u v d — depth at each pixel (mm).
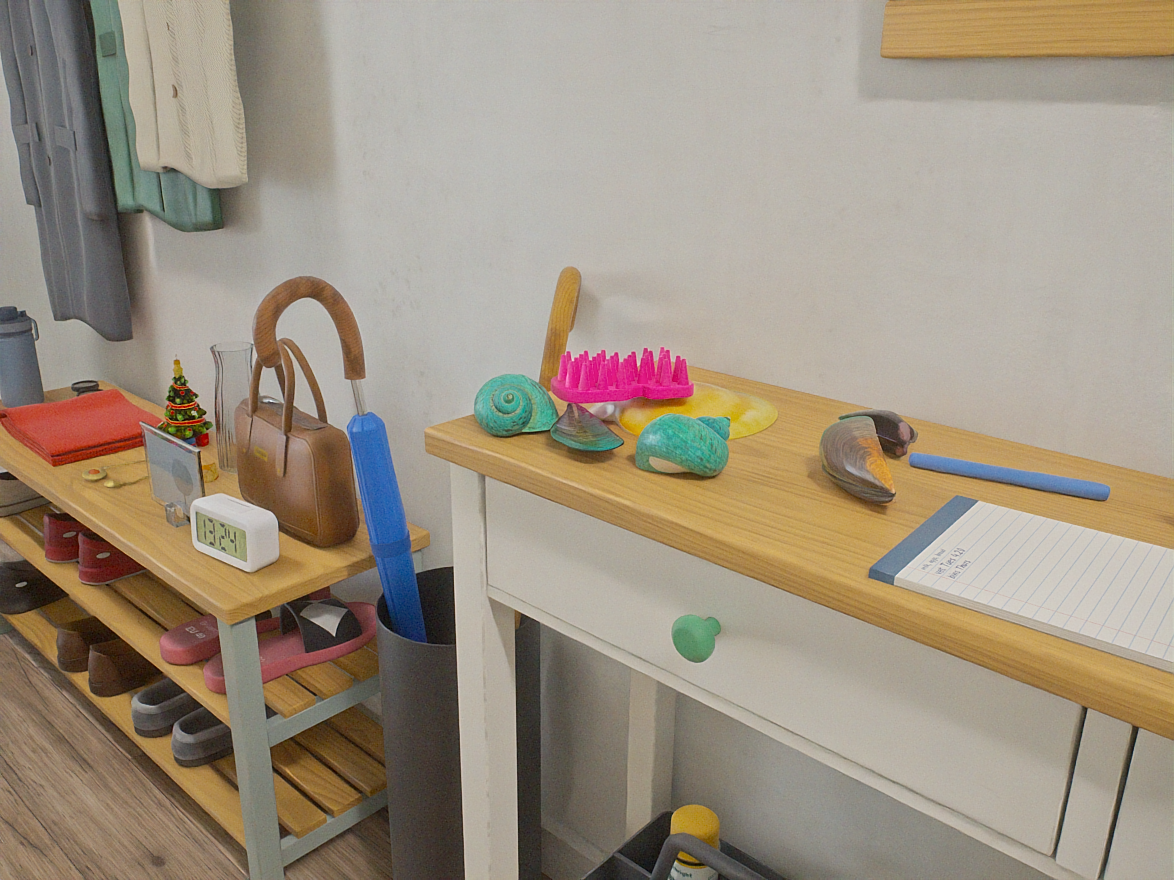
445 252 1286
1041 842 571
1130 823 532
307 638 1420
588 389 821
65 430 1721
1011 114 779
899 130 843
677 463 732
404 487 1480
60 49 1731
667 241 1038
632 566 744
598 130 1065
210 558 1335
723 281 1002
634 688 1153
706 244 1005
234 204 1618
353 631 1464
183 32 1407
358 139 1353
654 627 744
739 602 682
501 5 1117
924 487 737
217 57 1356
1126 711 501
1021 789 571
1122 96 725
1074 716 539
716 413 855
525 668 1189
